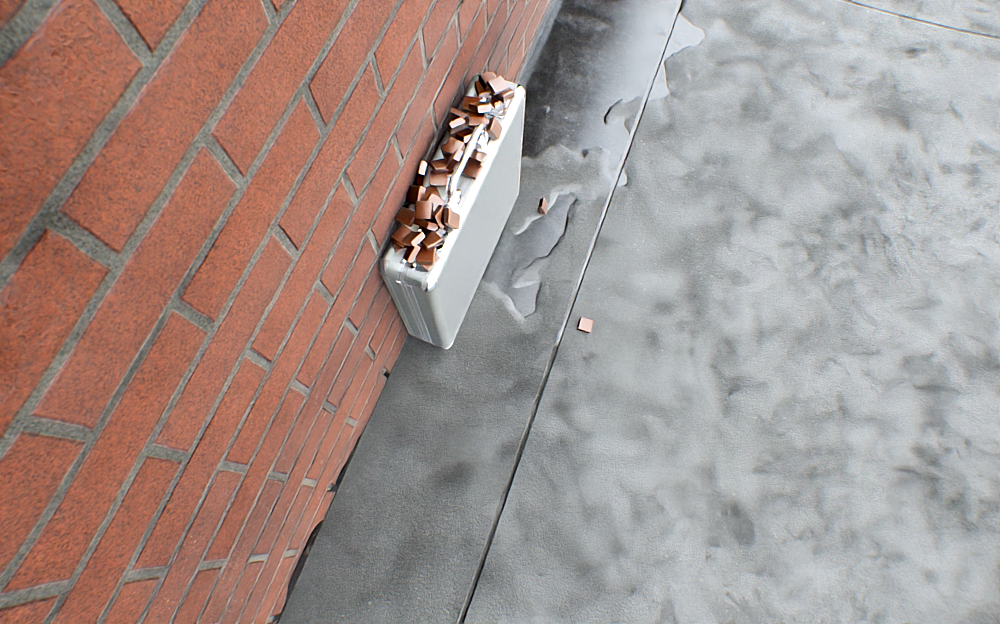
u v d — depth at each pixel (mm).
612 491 1148
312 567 1104
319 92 592
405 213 926
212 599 758
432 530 1125
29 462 397
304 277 698
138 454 510
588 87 1482
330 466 1052
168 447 550
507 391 1215
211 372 578
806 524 1126
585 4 1576
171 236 458
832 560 1104
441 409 1203
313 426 900
